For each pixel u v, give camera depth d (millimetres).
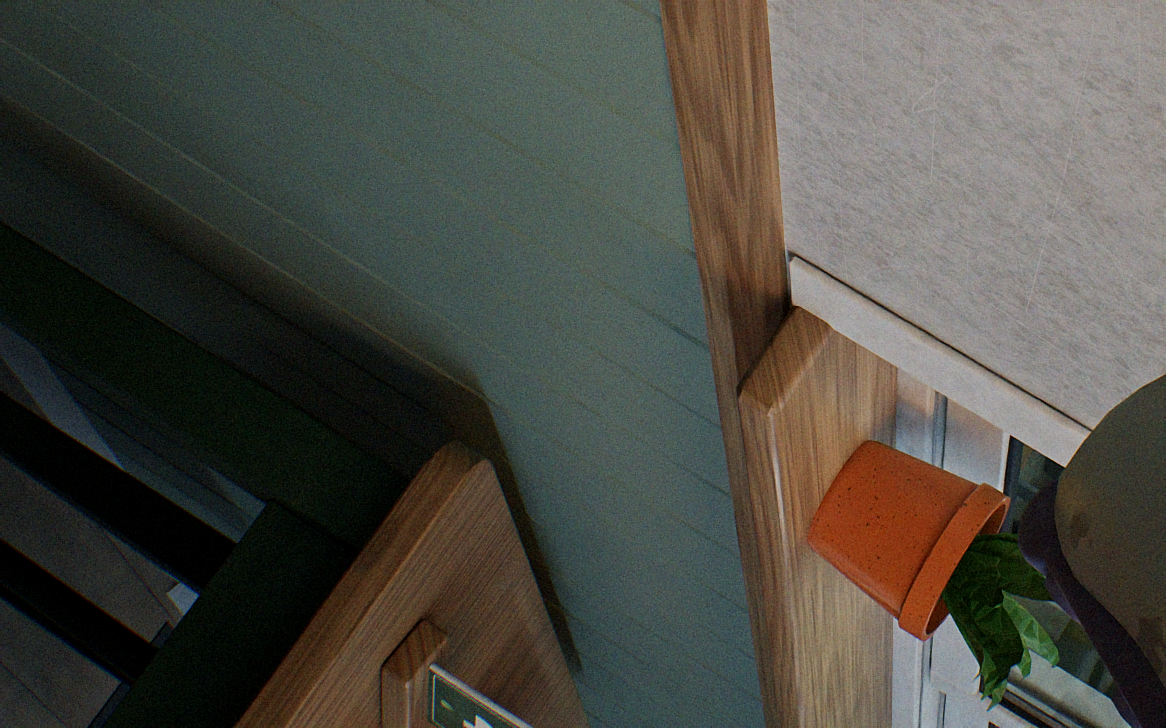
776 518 1389
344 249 1659
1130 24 898
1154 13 883
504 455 1851
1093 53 928
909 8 979
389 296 1688
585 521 1873
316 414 2097
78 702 3350
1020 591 1419
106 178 1865
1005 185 1055
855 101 1070
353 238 1627
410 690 1715
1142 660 109
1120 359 1129
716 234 1259
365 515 1706
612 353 1513
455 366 1734
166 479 2782
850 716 1892
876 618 1780
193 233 1848
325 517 1705
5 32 1707
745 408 1267
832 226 1190
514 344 1614
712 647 1969
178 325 2125
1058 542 117
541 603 1964
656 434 1597
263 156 1595
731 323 1350
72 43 1637
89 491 2341
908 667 1942
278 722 1620
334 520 1704
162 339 1751
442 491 1677
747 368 1393
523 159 1335
